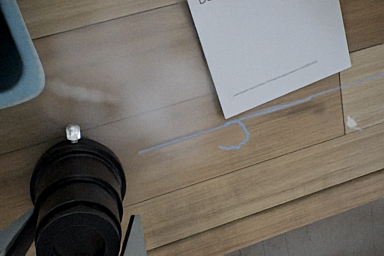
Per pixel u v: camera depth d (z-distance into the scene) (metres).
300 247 1.451
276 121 0.227
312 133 0.236
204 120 0.217
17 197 0.204
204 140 0.220
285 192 0.243
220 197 0.233
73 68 0.192
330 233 1.466
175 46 0.201
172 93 0.208
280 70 0.217
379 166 0.255
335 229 1.466
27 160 0.200
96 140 0.205
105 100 0.200
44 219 0.151
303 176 0.243
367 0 0.219
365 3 0.219
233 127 0.222
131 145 0.211
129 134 0.209
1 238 0.155
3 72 0.127
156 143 0.214
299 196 0.247
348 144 0.244
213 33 0.202
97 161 0.188
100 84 0.198
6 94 0.106
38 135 0.197
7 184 0.201
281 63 0.216
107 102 0.201
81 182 0.167
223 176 0.230
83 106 0.199
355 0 0.218
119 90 0.201
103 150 0.195
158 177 0.220
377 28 0.226
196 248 0.239
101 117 0.202
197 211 0.232
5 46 0.155
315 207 0.252
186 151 0.219
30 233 0.168
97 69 0.195
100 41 0.192
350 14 0.219
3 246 0.150
